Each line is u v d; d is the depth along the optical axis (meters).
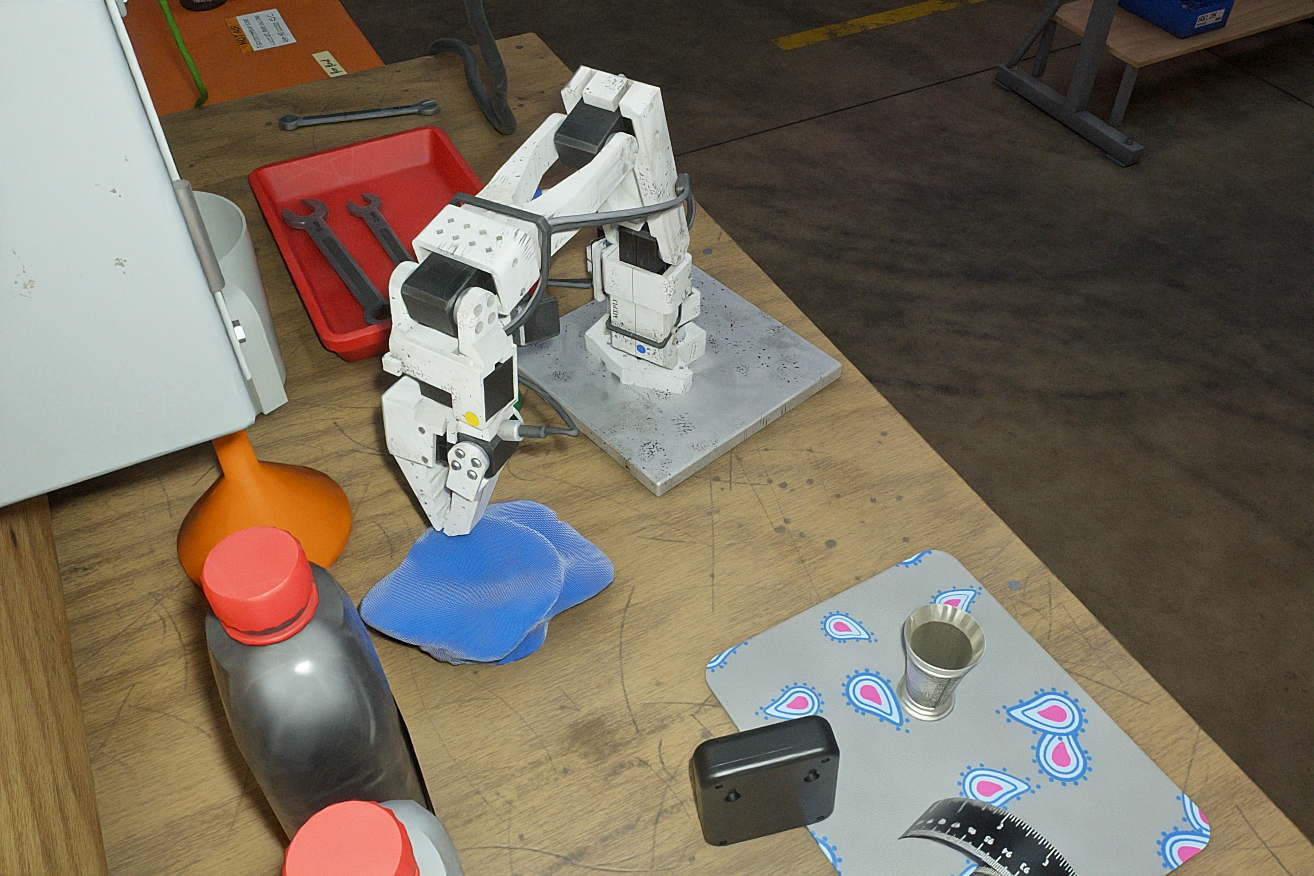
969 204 2.499
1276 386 2.069
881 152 2.657
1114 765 0.600
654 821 0.581
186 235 0.394
